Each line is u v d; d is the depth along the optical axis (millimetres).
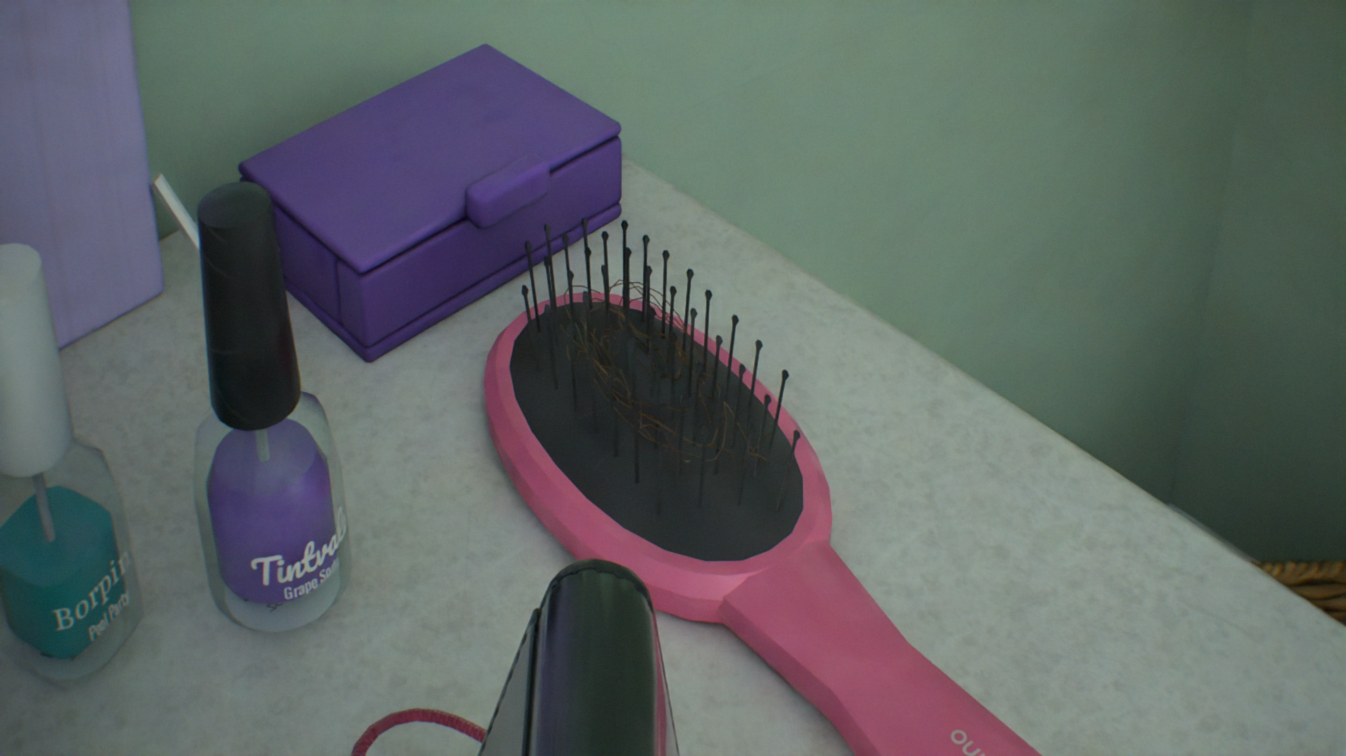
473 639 332
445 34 525
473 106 444
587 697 215
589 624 225
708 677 325
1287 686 322
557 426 361
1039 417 978
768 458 352
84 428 379
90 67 379
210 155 472
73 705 313
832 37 684
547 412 364
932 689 305
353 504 362
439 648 330
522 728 223
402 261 396
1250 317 1113
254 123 480
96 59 380
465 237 409
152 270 415
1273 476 1139
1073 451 380
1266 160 1060
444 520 359
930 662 314
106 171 394
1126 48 899
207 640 329
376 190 411
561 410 363
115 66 385
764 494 344
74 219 391
